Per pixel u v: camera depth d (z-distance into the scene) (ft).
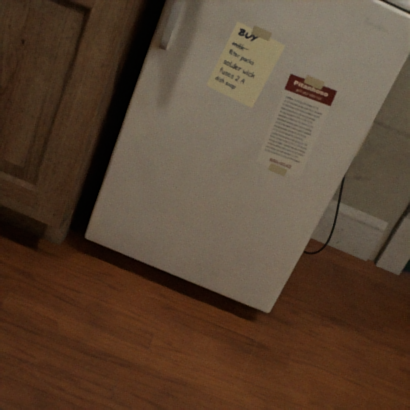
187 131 5.149
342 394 5.591
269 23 4.684
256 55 4.799
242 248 5.536
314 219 5.315
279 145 5.081
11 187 5.330
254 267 5.600
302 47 4.723
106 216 5.604
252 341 5.730
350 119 4.903
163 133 5.187
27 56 4.813
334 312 6.428
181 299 5.839
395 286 7.135
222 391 5.176
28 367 4.722
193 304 5.841
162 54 4.906
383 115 6.622
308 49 4.723
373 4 4.512
